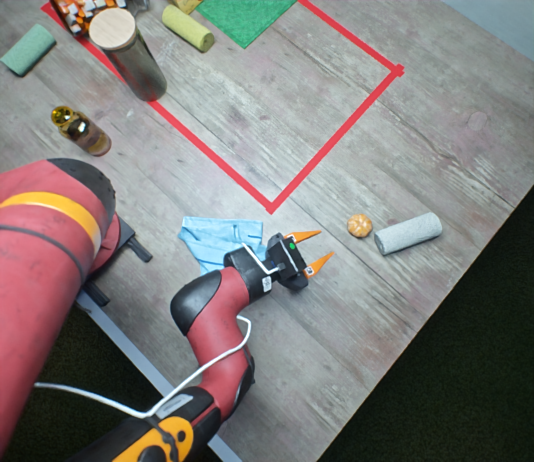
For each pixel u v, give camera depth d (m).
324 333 0.718
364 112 0.830
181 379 0.706
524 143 0.800
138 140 0.831
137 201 0.796
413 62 0.857
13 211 0.279
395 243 0.704
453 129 0.813
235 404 0.436
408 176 0.790
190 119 0.840
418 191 0.781
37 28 0.848
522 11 0.832
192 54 0.882
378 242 0.736
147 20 0.910
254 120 0.834
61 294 0.252
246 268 0.549
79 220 0.320
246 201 0.788
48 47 0.877
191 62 0.876
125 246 0.772
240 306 0.529
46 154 0.830
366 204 0.778
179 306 0.487
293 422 0.681
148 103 0.853
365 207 0.777
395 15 0.890
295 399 0.691
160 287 0.749
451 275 0.737
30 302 0.220
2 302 0.205
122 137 0.834
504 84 0.836
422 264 0.744
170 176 0.807
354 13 0.895
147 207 0.792
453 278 0.735
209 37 0.857
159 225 0.781
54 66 0.886
